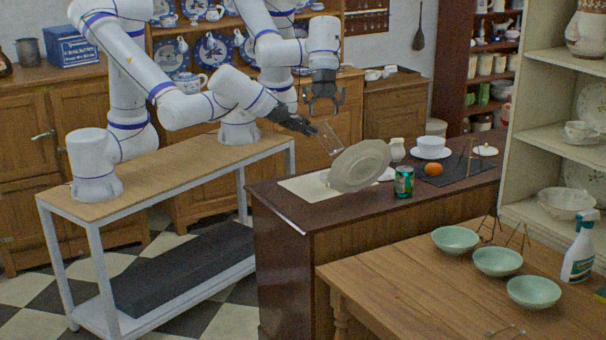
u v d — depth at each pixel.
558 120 2.318
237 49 3.900
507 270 1.919
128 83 2.366
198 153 2.937
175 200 3.635
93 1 2.115
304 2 3.957
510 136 2.230
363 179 2.289
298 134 3.847
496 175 2.474
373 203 2.272
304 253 2.181
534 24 2.052
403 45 4.526
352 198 2.312
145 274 2.943
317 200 2.302
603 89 2.162
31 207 3.213
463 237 2.167
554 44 2.138
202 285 3.021
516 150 2.273
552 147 2.090
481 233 2.246
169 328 2.942
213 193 3.739
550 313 1.808
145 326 2.755
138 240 3.614
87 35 2.087
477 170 2.512
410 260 2.093
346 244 2.209
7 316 3.028
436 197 2.323
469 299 1.884
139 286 2.852
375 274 2.021
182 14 3.641
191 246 3.174
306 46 2.160
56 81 3.004
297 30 4.030
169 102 1.920
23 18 3.268
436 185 2.391
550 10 2.061
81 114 3.137
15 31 3.276
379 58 4.475
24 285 3.279
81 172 2.438
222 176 3.719
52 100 3.029
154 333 2.908
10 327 2.948
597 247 2.068
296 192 2.366
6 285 3.279
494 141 2.808
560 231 2.172
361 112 4.000
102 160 2.441
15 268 3.433
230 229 3.328
